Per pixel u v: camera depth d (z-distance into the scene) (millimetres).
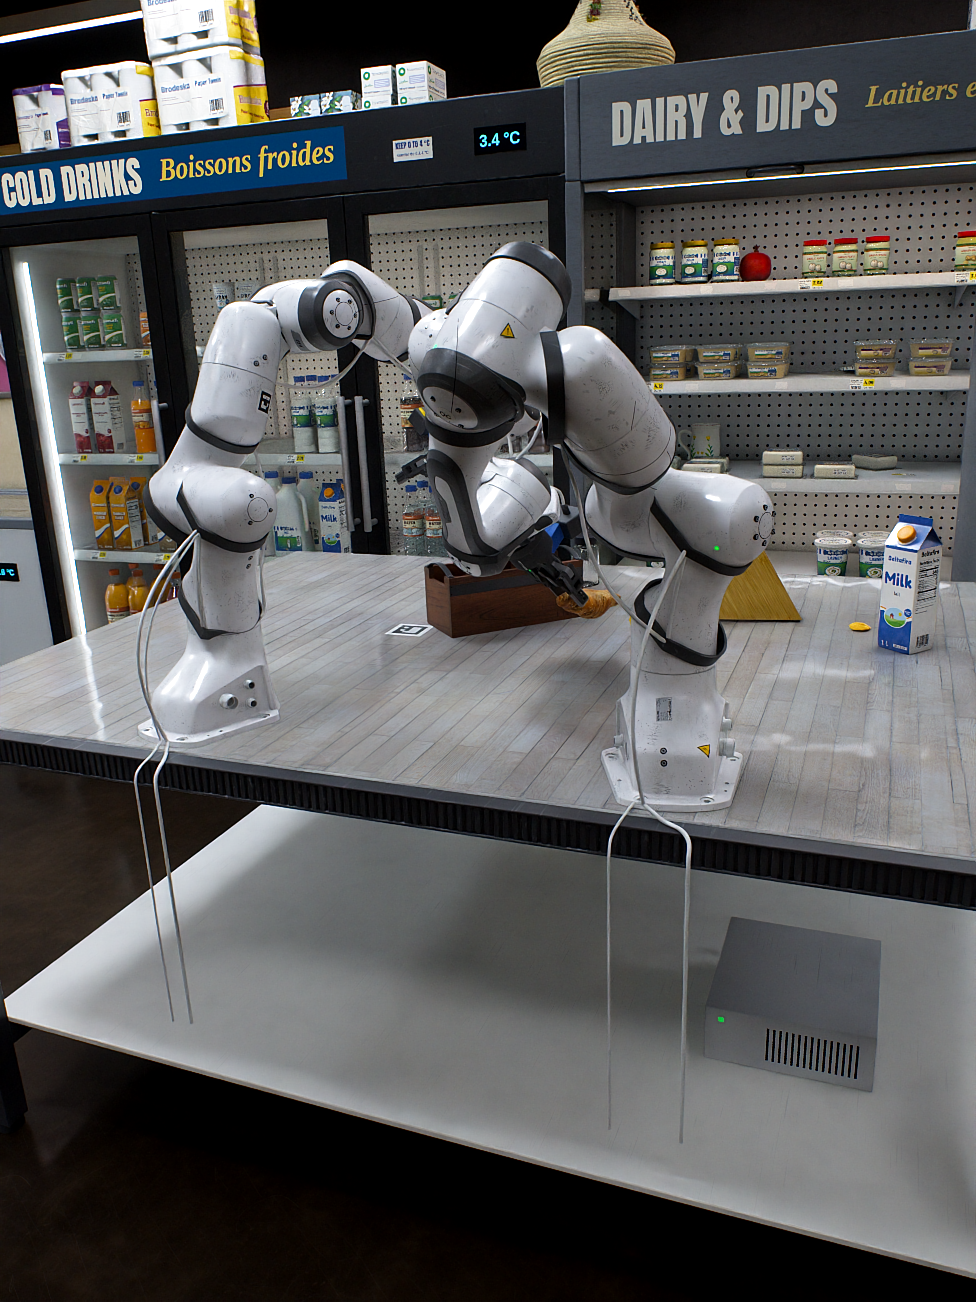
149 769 1456
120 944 2115
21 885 2834
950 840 1131
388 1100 1653
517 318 1062
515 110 2513
